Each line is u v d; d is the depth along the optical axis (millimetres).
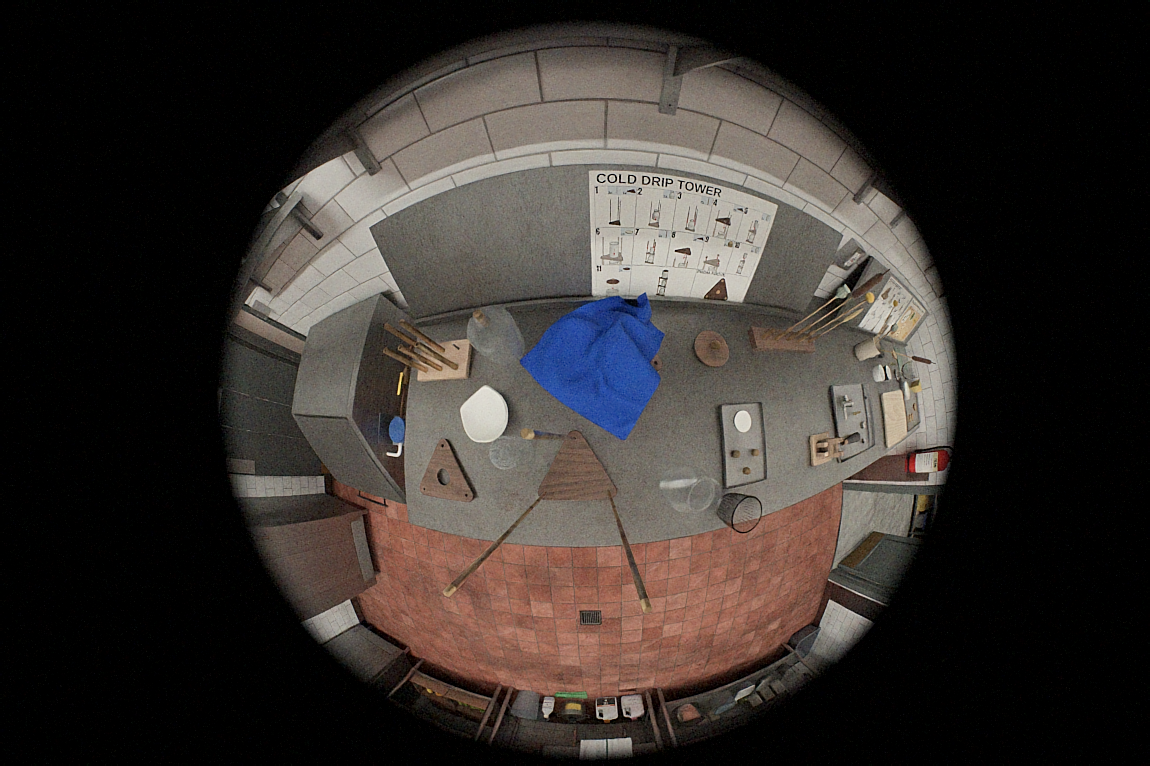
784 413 474
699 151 243
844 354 509
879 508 1009
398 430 541
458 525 433
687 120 185
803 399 480
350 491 1256
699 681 784
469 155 239
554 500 431
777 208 290
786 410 475
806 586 960
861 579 565
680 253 426
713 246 402
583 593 1123
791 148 157
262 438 501
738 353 513
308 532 548
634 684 843
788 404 479
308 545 503
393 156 175
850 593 574
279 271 219
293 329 509
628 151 268
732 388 493
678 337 524
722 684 720
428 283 450
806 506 1167
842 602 600
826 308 552
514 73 104
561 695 796
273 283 232
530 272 466
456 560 1169
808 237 320
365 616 894
